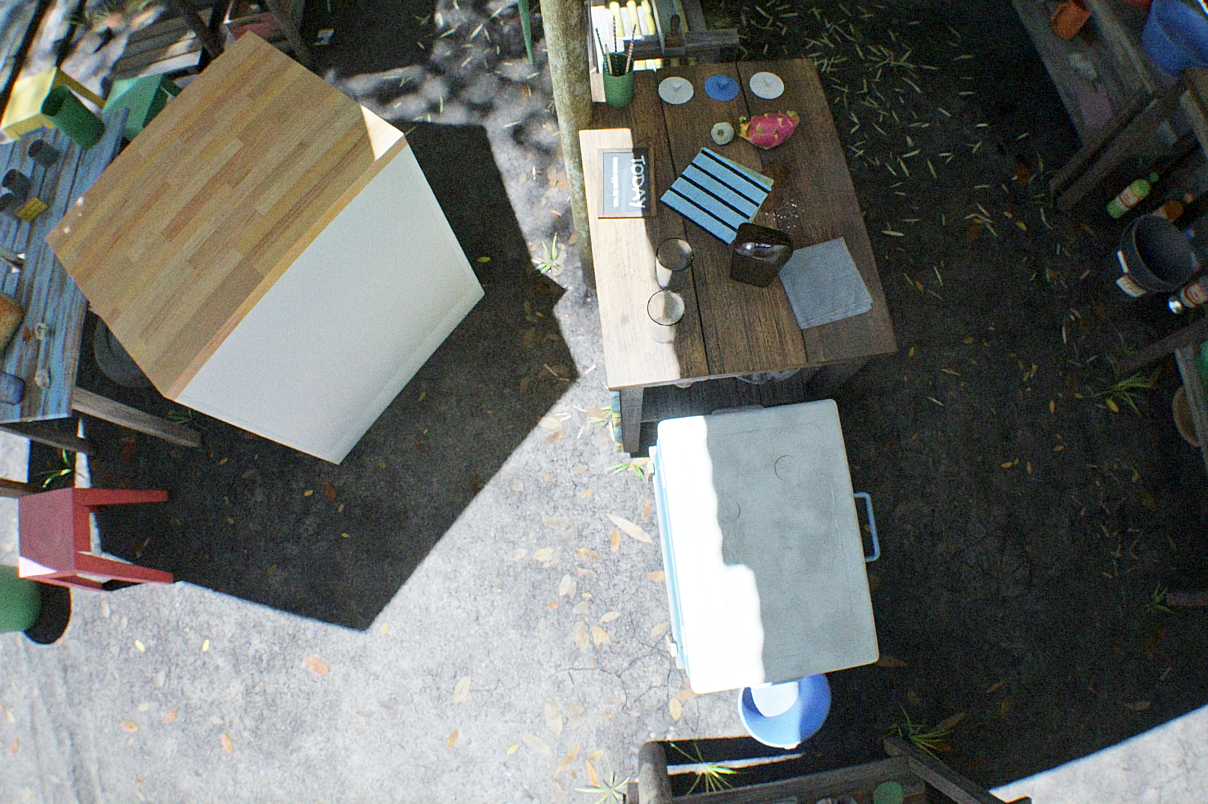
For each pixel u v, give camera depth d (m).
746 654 1.254
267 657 1.883
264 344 1.413
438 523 2.025
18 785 1.678
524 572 1.974
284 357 1.507
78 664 1.849
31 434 1.778
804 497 1.355
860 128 2.474
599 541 2.002
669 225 1.336
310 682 1.860
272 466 2.088
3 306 1.438
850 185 1.362
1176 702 1.733
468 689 1.857
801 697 1.797
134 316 1.269
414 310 1.925
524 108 2.524
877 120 2.486
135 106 2.079
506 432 2.117
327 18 2.739
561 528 2.017
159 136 1.426
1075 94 2.219
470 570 1.978
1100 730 1.730
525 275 2.291
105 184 1.387
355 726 1.817
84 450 2.036
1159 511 1.959
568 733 1.814
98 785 1.707
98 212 1.361
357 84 2.597
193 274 1.297
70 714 1.787
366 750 1.792
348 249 1.481
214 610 1.929
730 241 1.319
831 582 1.296
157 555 1.986
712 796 1.575
